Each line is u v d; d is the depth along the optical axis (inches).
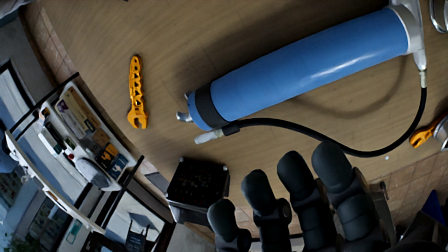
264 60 7.91
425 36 5.85
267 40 8.76
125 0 7.64
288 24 8.06
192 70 10.48
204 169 14.59
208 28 8.89
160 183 82.36
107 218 49.02
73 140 48.17
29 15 38.76
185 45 9.63
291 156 3.74
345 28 6.16
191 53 9.87
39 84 50.28
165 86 11.42
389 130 10.08
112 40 9.95
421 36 4.95
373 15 5.55
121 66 11.03
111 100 12.98
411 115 8.96
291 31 8.24
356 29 5.87
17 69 39.44
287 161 3.68
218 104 8.87
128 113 13.42
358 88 9.09
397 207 68.29
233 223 3.54
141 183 87.56
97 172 52.53
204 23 8.75
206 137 11.18
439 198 60.29
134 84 11.47
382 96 8.93
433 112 8.20
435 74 6.77
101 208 64.24
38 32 44.02
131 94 11.92
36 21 40.83
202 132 13.12
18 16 35.56
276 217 3.62
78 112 52.32
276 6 7.65
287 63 7.29
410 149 10.49
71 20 9.17
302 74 7.19
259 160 13.77
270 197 3.75
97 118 58.00
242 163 14.27
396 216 73.97
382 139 10.62
